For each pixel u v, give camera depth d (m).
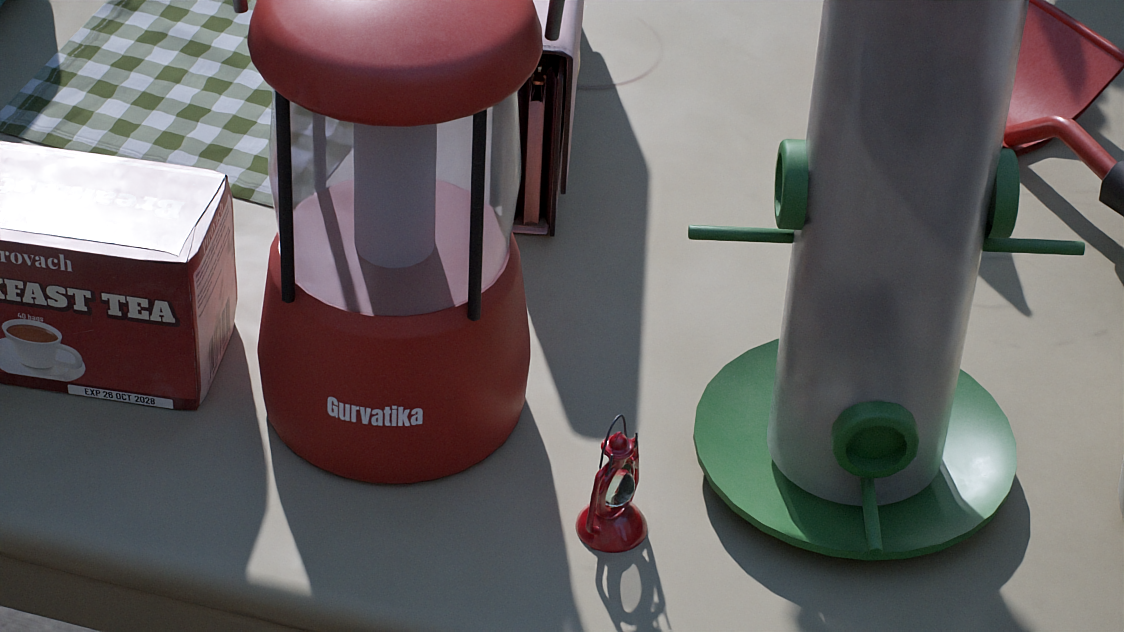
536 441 1.016
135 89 1.194
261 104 1.189
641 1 1.276
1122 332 1.087
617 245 1.119
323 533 0.970
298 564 0.956
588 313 1.081
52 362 1.013
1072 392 1.055
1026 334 1.083
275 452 1.004
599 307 1.084
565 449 1.013
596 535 0.967
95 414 1.016
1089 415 1.044
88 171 1.014
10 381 1.025
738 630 0.940
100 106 1.182
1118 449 1.028
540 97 1.196
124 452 1.000
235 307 1.057
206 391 1.025
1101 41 1.201
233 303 1.051
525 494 0.992
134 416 1.016
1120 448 1.029
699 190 1.153
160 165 1.019
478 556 0.964
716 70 1.231
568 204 1.140
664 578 0.959
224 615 0.966
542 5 1.082
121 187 1.007
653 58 1.236
